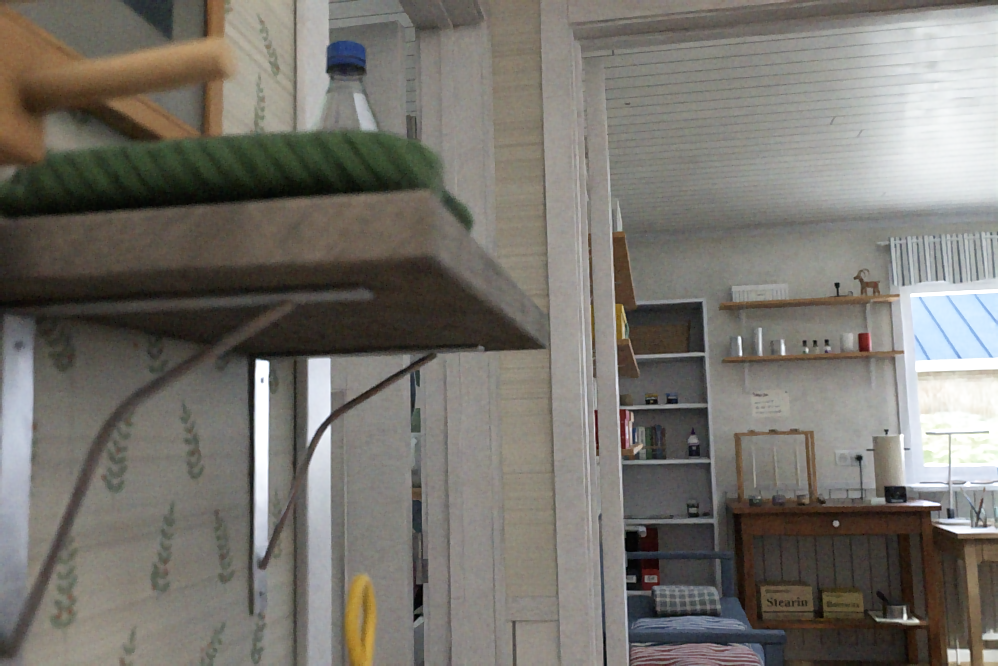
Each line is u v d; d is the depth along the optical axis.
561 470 1.692
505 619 1.680
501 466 1.710
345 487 1.655
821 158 4.027
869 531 4.585
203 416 0.617
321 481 0.795
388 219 0.355
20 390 0.434
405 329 0.569
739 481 5.084
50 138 0.470
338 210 0.358
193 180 0.377
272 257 0.361
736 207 4.868
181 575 0.580
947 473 5.183
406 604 1.609
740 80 3.109
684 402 5.307
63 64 0.455
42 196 0.388
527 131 1.785
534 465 1.713
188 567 0.589
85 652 0.480
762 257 5.338
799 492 5.164
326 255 0.357
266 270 0.364
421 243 0.351
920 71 3.069
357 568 1.634
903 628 4.575
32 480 0.445
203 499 0.612
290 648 0.743
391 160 0.373
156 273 0.370
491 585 1.640
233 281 0.386
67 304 0.421
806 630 5.079
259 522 0.687
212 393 0.631
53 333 0.466
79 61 0.468
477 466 1.668
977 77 3.134
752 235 5.361
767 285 5.145
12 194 0.393
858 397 5.166
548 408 1.720
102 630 0.495
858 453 5.125
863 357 5.140
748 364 5.286
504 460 1.723
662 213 4.959
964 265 5.064
